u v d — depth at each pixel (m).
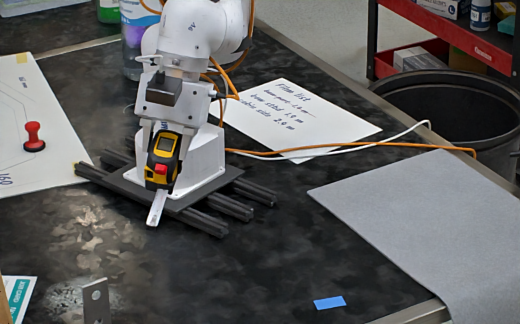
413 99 3.481
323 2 5.210
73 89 2.606
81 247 2.082
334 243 2.088
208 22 1.821
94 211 2.182
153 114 1.840
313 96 2.565
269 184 2.258
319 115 2.491
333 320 1.901
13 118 2.487
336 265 2.031
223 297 1.956
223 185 2.203
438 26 3.875
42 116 2.493
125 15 2.568
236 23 1.851
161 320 1.904
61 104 2.546
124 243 2.092
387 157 2.341
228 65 2.700
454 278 1.980
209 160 2.196
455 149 2.361
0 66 2.704
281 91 2.586
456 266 2.015
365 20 5.040
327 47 4.811
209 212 2.176
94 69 2.690
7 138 2.413
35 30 2.881
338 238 2.101
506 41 3.852
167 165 1.852
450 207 2.176
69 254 2.064
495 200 2.195
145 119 1.858
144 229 2.130
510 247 2.061
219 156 2.232
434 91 3.481
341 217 2.151
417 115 3.506
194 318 1.908
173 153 1.862
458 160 2.321
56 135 2.422
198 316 1.912
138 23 2.565
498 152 3.161
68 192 2.239
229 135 2.422
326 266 2.028
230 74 2.661
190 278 2.002
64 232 2.123
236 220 2.153
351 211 2.168
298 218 2.157
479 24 3.907
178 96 1.779
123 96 2.574
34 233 2.120
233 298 1.953
